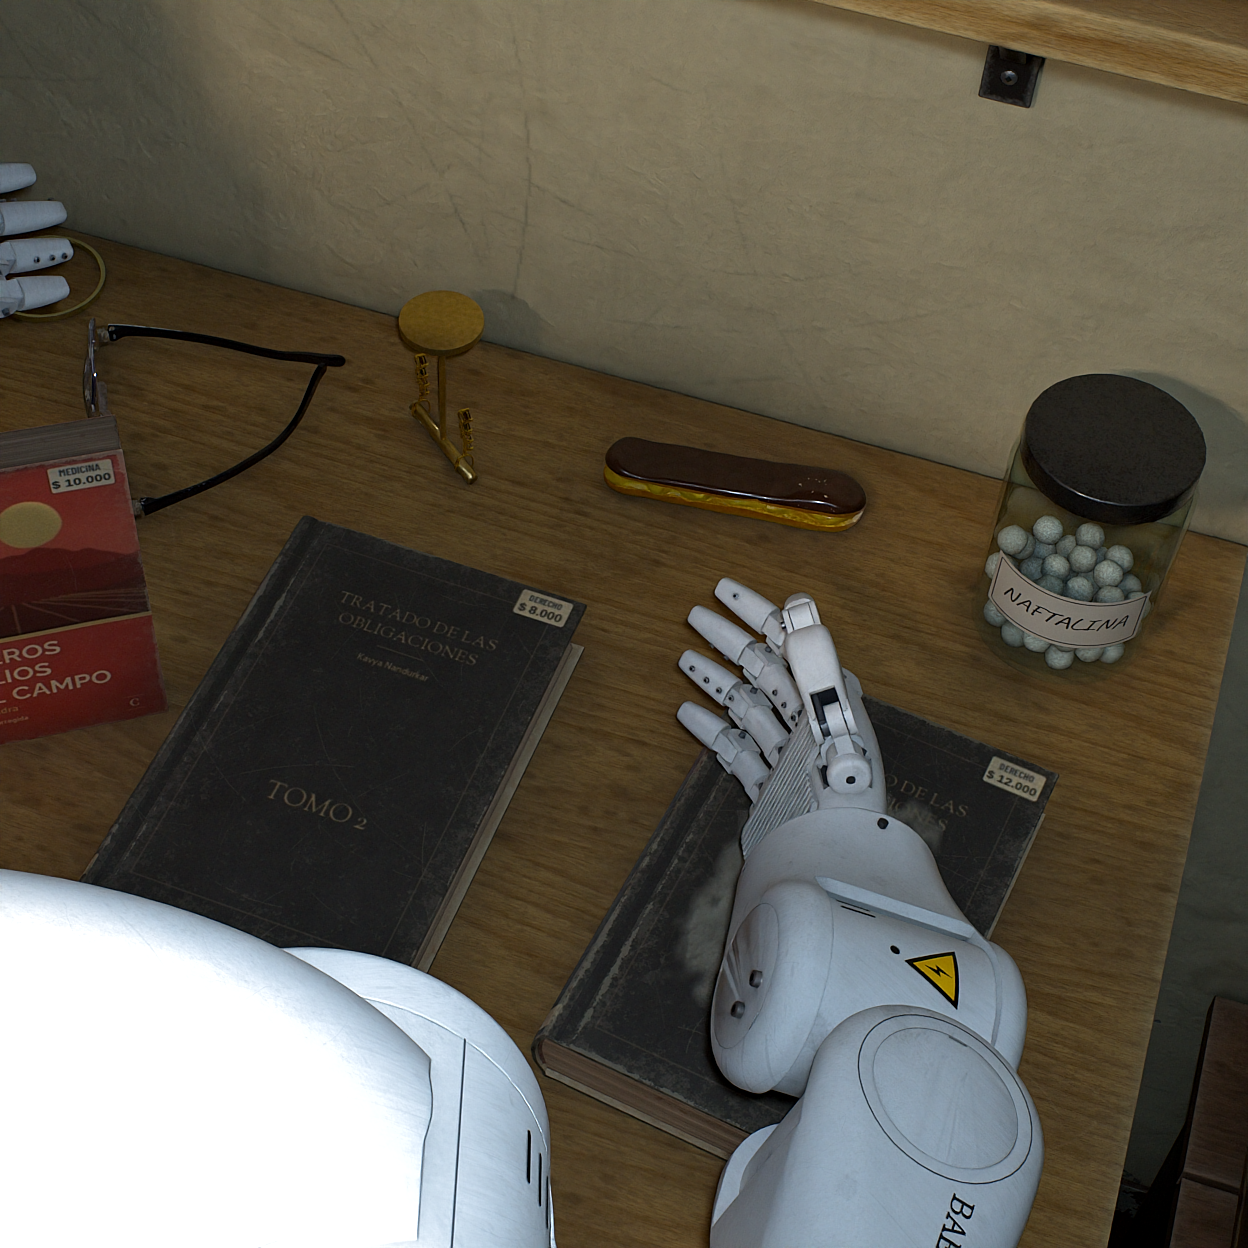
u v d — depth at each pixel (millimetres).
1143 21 782
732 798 1066
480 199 1227
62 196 1331
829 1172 714
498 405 1268
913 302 1184
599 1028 987
